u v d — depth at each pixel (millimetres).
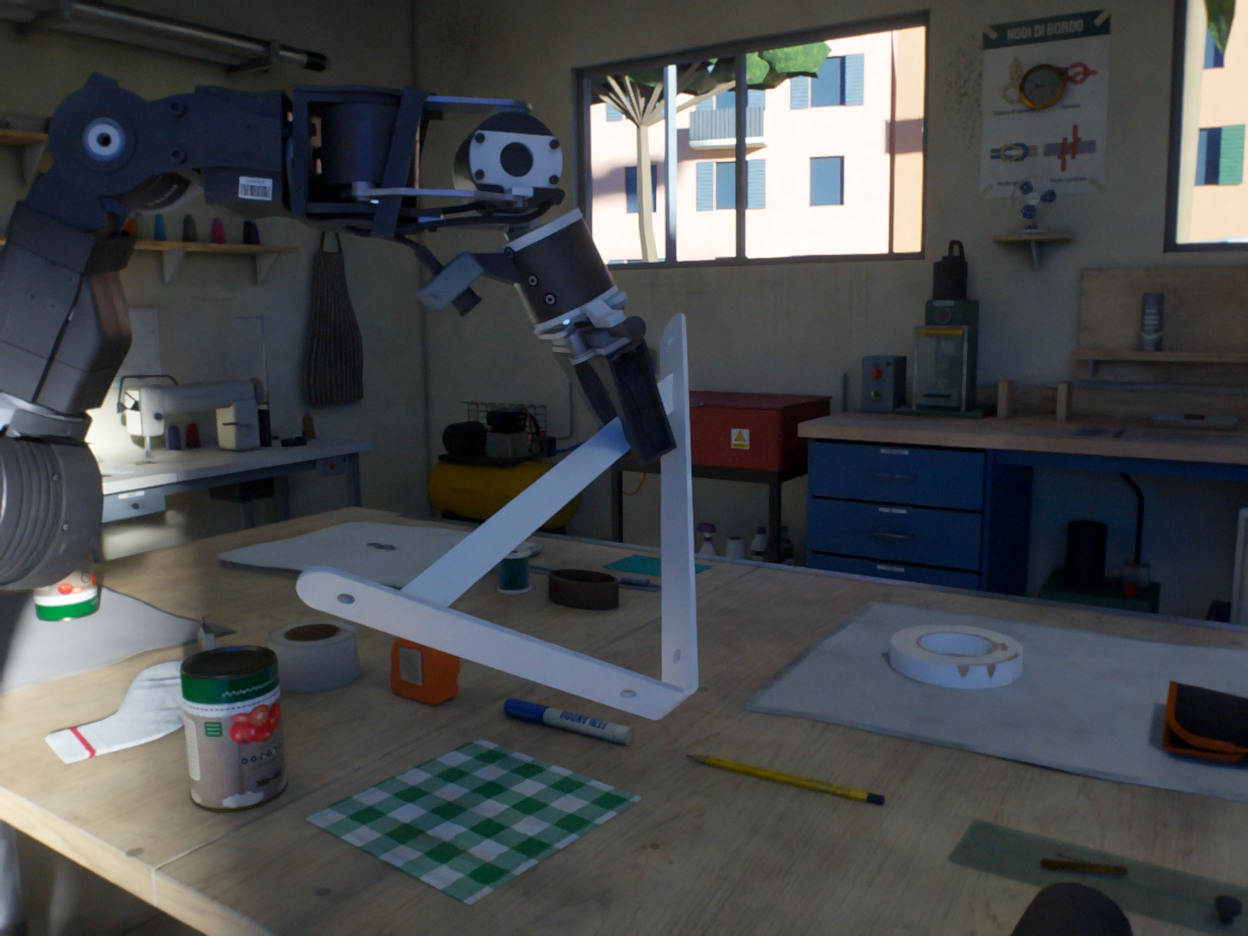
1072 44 3350
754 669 1065
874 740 884
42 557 576
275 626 1230
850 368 3939
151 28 3510
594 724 895
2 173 3375
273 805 778
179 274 3974
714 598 1329
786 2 3879
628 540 4625
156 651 1140
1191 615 3384
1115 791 778
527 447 4609
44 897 2196
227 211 572
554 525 4457
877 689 1000
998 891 648
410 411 5110
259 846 717
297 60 4046
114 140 529
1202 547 3339
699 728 916
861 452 3249
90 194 538
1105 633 1154
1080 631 1163
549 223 584
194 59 3950
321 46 4469
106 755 867
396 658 995
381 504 4988
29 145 3383
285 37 4304
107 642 1158
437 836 727
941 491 3122
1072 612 1240
